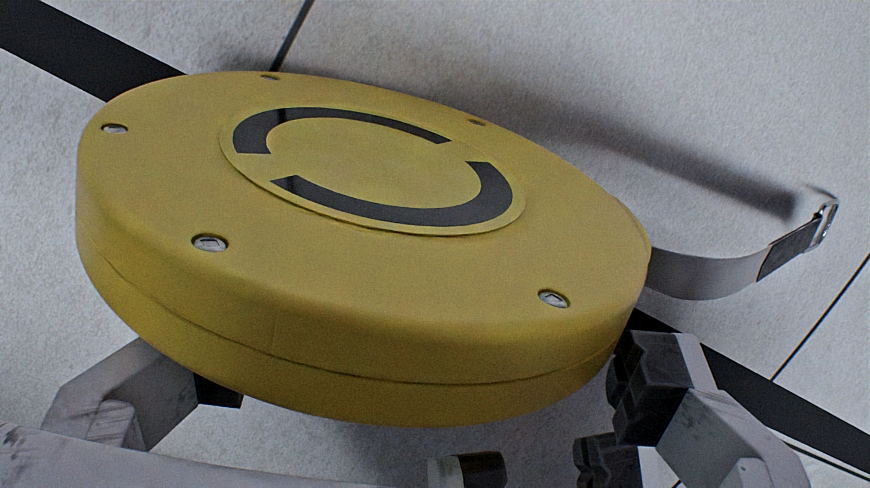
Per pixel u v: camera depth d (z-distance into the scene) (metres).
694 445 0.118
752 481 0.099
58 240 0.216
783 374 0.272
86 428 0.089
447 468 0.138
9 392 0.242
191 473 0.079
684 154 0.223
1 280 0.220
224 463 0.265
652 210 0.231
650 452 0.145
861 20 0.206
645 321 0.251
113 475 0.076
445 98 0.208
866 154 0.229
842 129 0.224
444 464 0.139
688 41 0.206
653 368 0.121
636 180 0.226
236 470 0.082
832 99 0.218
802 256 0.246
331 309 0.092
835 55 0.211
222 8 0.189
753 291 0.251
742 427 0.109
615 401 0.134
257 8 0.190
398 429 0.264
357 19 0.195
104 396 0.095
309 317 0.092
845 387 0.282
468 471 0.138
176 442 0.258
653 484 0.143
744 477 0.100
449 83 0.206
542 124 0.214
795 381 0.275
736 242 0.240
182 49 0.193
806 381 0.276
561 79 0.208
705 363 0.123
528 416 0.267
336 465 0.270
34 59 0.188
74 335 0.233
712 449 0.114
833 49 0.210
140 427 0.106
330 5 0.192
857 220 0.242
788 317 0.259
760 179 0.230
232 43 0.194
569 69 0.207
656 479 0.143
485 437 0.269
